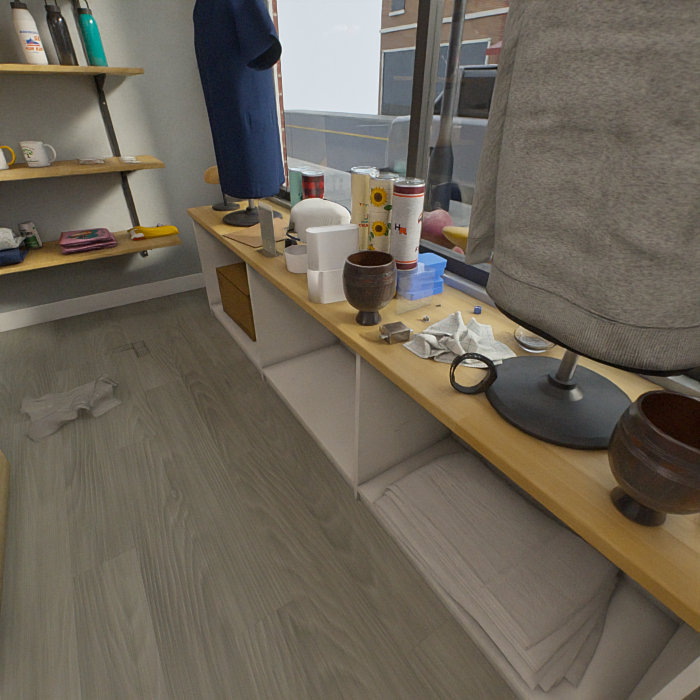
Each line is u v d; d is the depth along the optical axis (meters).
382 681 0.853
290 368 1.704
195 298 2.429
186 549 1.098
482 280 1.122
